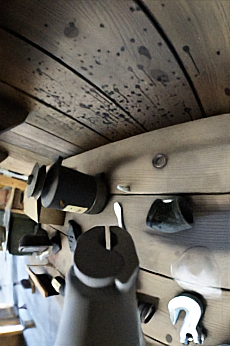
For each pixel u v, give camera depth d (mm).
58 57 177
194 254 204
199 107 258
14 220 606
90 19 117
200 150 247
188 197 242
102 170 425
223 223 189
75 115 346
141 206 303
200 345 126
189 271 199
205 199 220
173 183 269
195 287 182
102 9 104
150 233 271
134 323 69
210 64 157
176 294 197
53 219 467
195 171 245
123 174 364
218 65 154
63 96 276
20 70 192
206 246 196
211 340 121
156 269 238
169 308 180
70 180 291
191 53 150
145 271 252
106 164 420
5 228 619
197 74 183
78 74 219
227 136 216
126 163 367
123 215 328
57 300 420
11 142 548
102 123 374
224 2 64
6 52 146
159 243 252
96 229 189
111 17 115
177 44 142
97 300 79
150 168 314
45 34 132
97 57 181
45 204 280
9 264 5274
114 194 392
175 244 232
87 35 142
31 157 745
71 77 223
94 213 363
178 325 168
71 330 55
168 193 272
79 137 465
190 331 139
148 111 303
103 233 181
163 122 334
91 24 125
